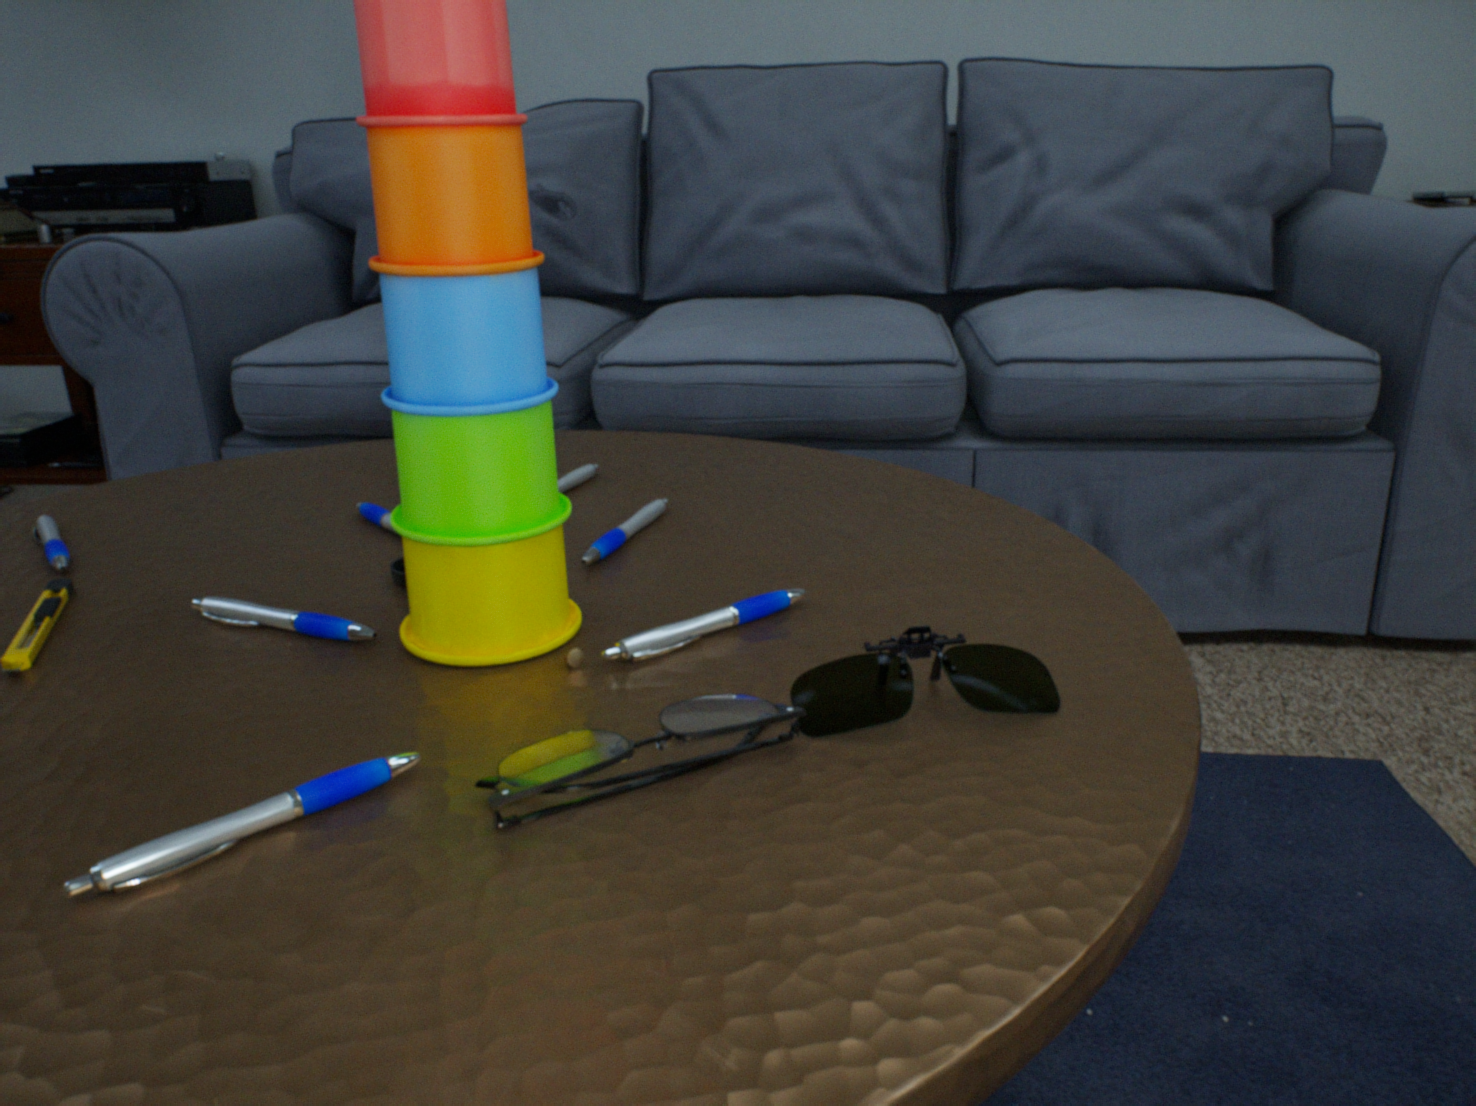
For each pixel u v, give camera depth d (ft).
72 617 2.195
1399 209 5.573
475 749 1.667
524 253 1.805
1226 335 5.002
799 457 3.221
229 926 1.292
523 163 1.788
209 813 1.518
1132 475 5.077
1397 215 5.444
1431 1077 2.815
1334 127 6.360
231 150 7.929
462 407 1.784
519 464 1.869
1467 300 4.653
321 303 6.575
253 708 1.809
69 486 8.444
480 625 1.927
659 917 1.289
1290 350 4.871
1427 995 3.084
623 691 1.837
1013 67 6.390
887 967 1.202
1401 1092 2.773
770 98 6.281
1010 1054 1.144
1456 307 4.664
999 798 1.509
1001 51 7.195
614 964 1.216
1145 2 7.014
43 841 1.464
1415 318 4.824
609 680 1.876
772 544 2.510
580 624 2.079
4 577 2.421
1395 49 6.961
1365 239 5.451
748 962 1.214
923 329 5.396
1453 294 4.652
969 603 2.158
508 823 1.467
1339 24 6.945
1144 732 1.669
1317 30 6.969
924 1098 1.063
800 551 2.462
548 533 1.957
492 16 1.664
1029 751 1.624
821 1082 1.055
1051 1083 2.825
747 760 1.619
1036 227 6.014
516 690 1.849
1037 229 6.020
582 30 7.413
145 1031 1.137
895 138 6.197
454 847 1.430
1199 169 5.921
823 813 1.484
